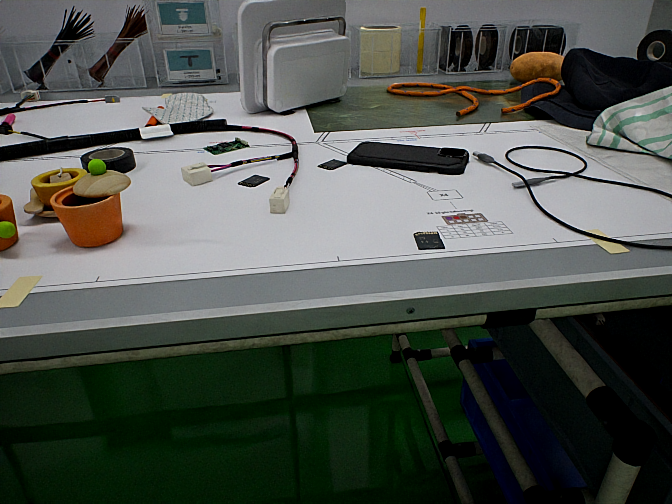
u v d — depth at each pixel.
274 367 1.631
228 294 0.382
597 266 0.408
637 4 1.324
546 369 0.840
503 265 0.412
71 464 1.319
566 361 0.615
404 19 1.263
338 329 0.392
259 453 1.338
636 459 0.510
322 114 0.859
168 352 0.379
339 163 0.633
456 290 0.381
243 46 0.799
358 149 0.655
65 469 1.305
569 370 0.607
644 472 0.622
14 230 0.432
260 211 0.514
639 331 1.039
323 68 0.880
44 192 0.489
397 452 1.333
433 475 1.271
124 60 1.220
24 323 0.354
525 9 1.291
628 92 0.768
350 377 1.584
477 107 0.884
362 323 0.378
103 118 0.867
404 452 1.333
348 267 0.414
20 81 1.211
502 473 1.057
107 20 1.173
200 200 0.542
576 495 0.733
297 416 1.448
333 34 0.892
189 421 1.439
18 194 0.566
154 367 1.641
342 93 0.943
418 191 0.553
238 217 0.502
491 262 0.417
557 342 0.640
